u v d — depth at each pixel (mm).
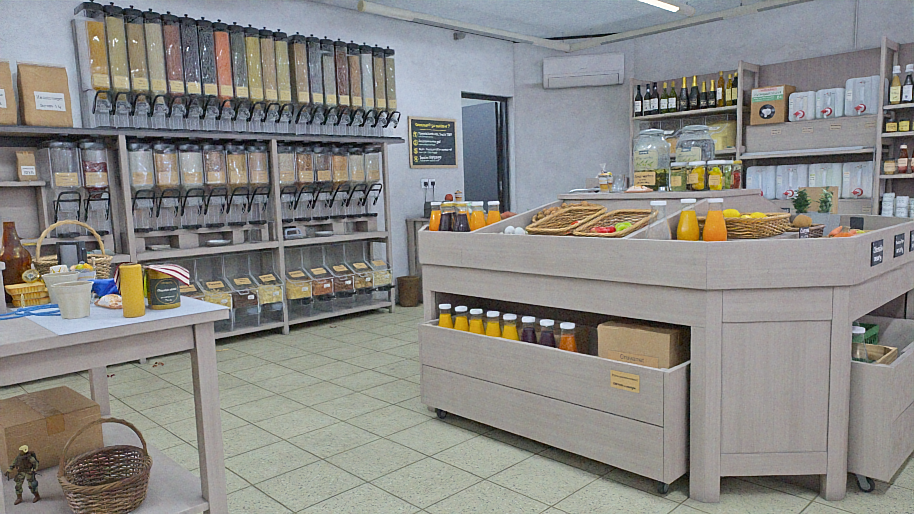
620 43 6693
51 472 1984
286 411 3171
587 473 2389
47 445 2010
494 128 7038
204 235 4703
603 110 6803
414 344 4432
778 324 2074
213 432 1749
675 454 2134
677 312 2138
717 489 2138
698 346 2099
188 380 3760
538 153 6974
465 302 3172
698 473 2147
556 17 5954
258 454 2664
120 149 3995
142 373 3943
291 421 3031
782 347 2083
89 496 1649
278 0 4999
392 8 5016
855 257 2033
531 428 2518
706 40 6140
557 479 2348
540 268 2515
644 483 2296
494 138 7054
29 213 3940
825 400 2101
